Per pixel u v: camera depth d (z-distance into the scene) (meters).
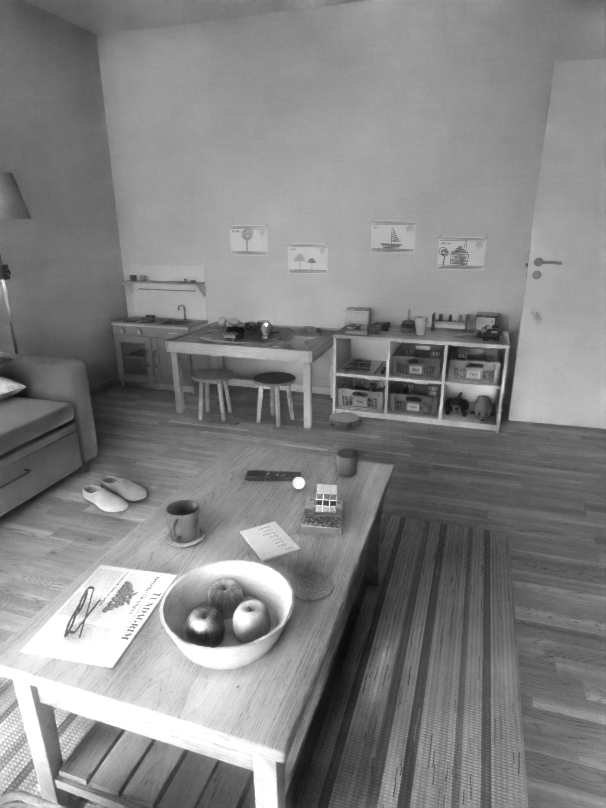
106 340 4.178
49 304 3.589
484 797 1.226
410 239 3.539
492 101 3.158
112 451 3.081
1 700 1.479
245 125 3.638
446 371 3.420
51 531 2.292
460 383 3.304
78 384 2.628
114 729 1.244
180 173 3.886
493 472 2.808
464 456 2.998
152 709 0.920
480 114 3.197
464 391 3.723
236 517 1.512
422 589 1.915
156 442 3.203
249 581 1.187
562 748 1.345
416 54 3.202
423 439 3.232
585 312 3.175
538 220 3.091
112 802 1.108
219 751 0.959
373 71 3.300
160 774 1.143
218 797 1.097
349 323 3.614
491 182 3.291
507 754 1.325
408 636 1.700
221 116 3.669
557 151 2.959
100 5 3.248
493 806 1.208
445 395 3.618
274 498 1.614
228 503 1.587
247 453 1.925
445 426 3.432
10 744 1.355
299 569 1.286
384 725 1.402
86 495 2.508
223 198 3.845
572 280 3.140
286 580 1.130
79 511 2.448
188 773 1.145
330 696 1.487
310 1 3.201
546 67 3.028
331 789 1.245
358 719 1.419
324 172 3.576
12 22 3.114
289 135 3.571
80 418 2.673
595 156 2.919
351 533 1.433
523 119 3.139
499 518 2.378
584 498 2.544
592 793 1.240
